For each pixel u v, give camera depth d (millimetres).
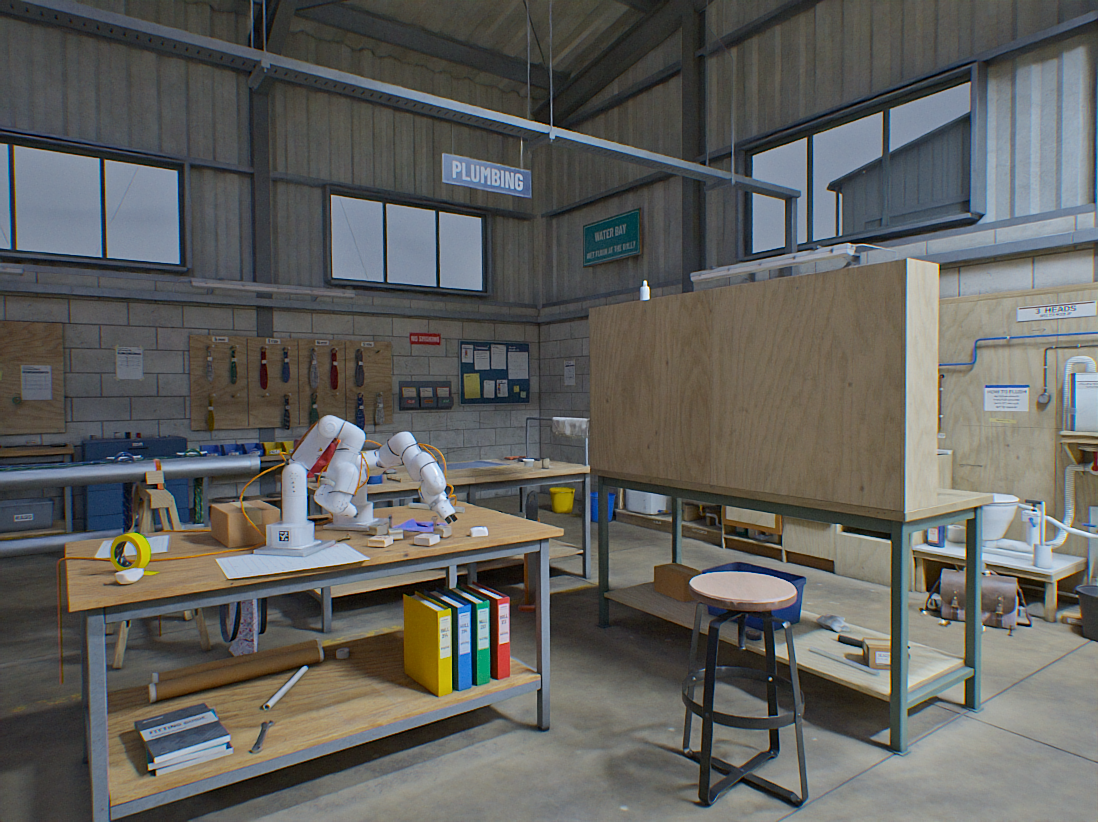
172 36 3163
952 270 4890
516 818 2188
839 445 2687
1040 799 2269
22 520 5601
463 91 8575
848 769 2455
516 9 7391
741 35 6527
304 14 6894
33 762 2542
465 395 8443
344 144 7738
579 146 4601
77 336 6205
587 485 4942
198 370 6750
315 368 7322
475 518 2964
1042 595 4443
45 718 2885
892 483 2519
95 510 5887
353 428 2426
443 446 8305
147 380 6524
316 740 2233
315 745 2231
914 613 4144
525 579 4229
